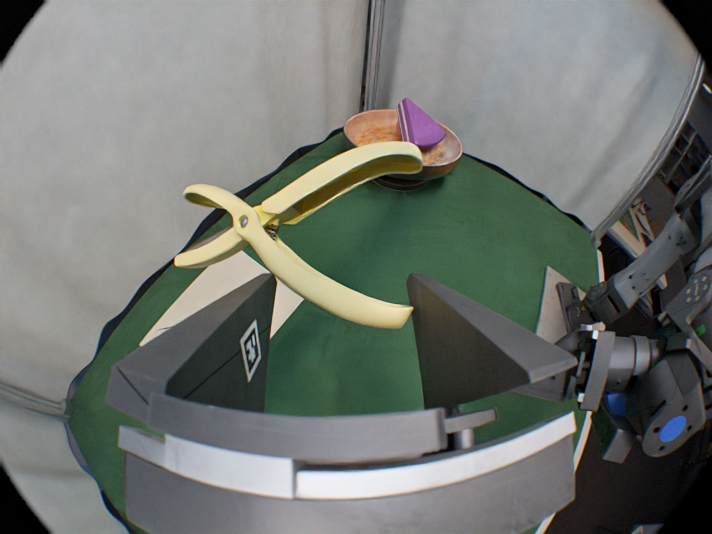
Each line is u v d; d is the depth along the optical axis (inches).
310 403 12.96
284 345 14.82
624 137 12.52
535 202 24.21
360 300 4.52
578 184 20.13
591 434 31.68
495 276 18.23
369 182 23.57
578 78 12.44
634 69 6.39
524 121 20.83
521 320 16.12
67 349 9.23
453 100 23.92
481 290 17.49
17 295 4.70
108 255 12.17
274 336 15.10
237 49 12.31
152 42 7.17
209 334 2.23
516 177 26.29
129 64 6.93
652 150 10.14
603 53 8.17
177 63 9.78
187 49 9.58
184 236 18.15
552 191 23.91
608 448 3.17
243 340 3.13
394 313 4.40
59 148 5.53
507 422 12.05
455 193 23.50
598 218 20.84
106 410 10.05
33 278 6.30
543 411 12.13
